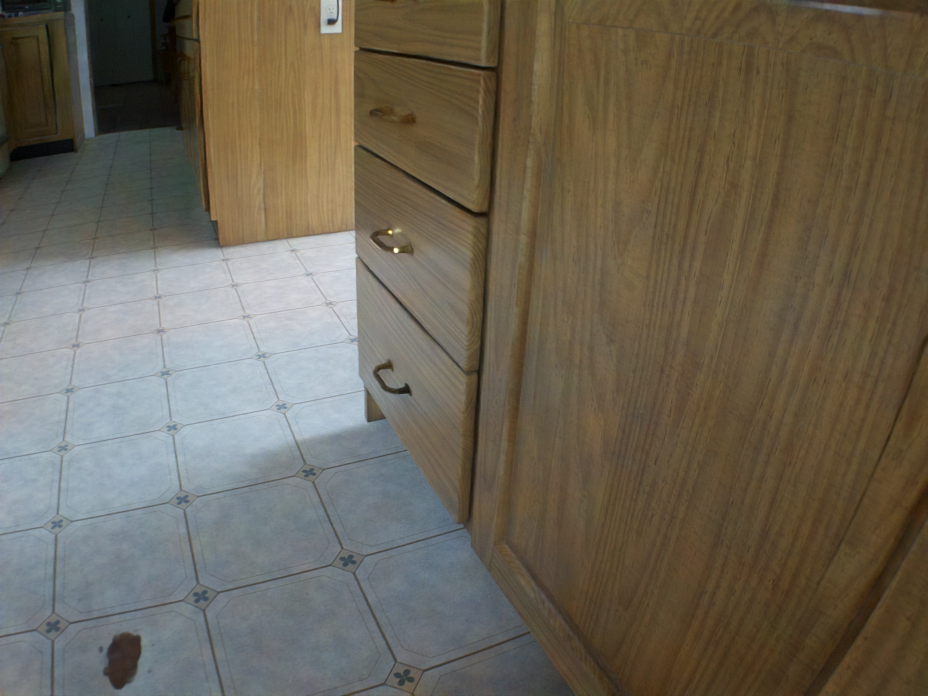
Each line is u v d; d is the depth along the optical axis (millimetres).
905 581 280
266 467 1146
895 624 286
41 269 1947
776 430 358
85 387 1337
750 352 369
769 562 374
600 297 499
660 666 493
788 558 358
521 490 678
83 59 3939
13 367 1390
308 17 1922
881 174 268
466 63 629
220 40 1837
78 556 905
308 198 2206
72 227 2342
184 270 1957
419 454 956
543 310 579
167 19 7391
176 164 3303
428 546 998
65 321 1617
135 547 940
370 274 1029
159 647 780
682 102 381
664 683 490
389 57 807
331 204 2252
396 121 762
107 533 959
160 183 2936
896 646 285
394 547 992
